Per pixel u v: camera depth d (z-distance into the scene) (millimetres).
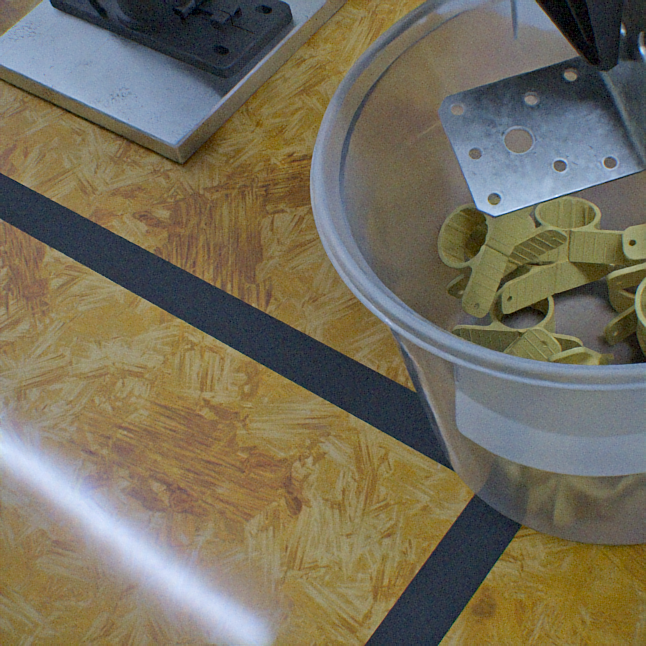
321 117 857
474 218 677
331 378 723
